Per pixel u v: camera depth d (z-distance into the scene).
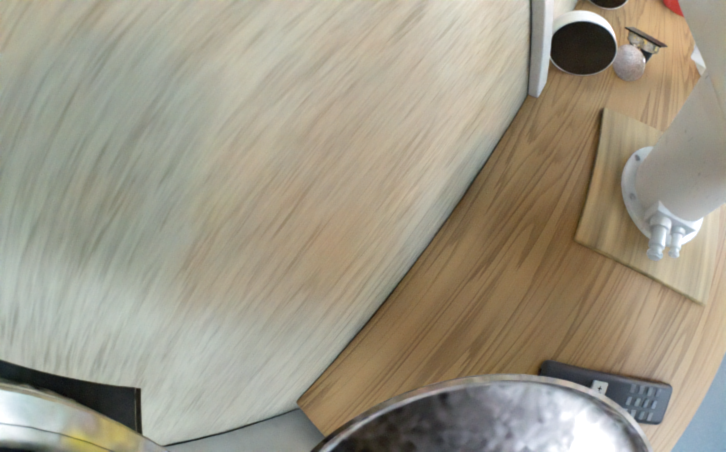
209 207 0.103
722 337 0.112
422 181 0.224
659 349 0.159
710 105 0.081
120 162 0.068
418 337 0.285
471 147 0.266
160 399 0.131
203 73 0.075
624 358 0.178
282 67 0.093
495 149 0.323
